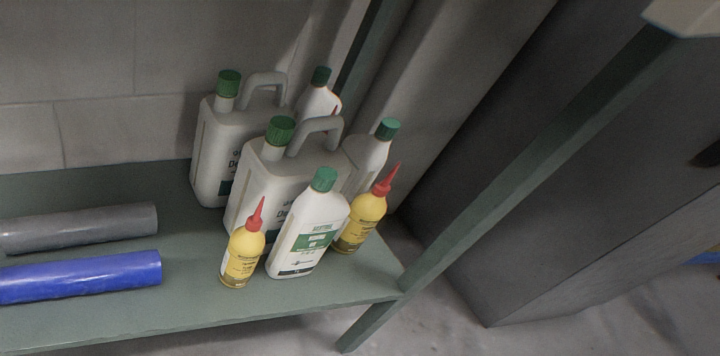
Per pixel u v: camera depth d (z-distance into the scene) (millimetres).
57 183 918
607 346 1056
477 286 1073
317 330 1050
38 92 839
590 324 1093
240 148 760
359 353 1017
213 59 847
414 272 744
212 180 822
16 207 870
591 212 810
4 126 888
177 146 1018
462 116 1004
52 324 711
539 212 902
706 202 688
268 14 792
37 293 692
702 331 1093
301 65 895
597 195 797
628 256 825
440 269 715
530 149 526
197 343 1016
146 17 757
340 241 805
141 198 900
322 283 784
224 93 709
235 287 761
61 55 786
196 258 808
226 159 777
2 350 679
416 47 831
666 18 323
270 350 1012
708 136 647
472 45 844
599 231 802
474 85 931
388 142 688
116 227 773
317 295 768
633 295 1155
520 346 1046
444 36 815
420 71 874
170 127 967
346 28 843
